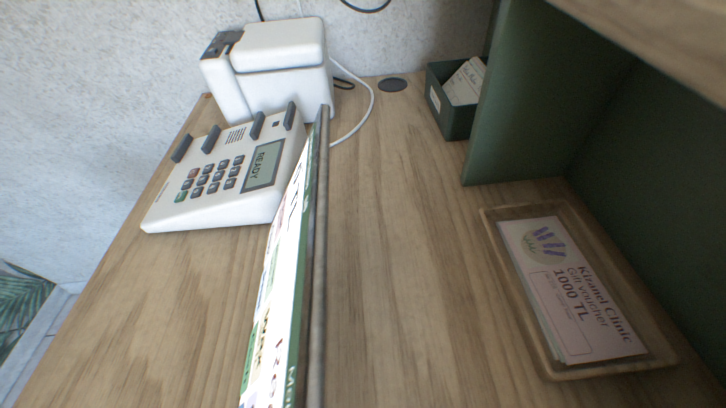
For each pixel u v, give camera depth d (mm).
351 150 447
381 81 583
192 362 261
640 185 277
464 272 304
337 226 352
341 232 346
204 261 330
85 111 609
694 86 96
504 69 263
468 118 416
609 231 320
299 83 438
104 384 253
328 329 273
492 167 360
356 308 285
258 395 160
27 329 1007
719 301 223
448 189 383
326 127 201
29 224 853
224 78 419
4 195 760
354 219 358
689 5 95
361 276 307
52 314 1078
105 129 645
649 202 270
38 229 873
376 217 358
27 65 532
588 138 335
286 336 137
